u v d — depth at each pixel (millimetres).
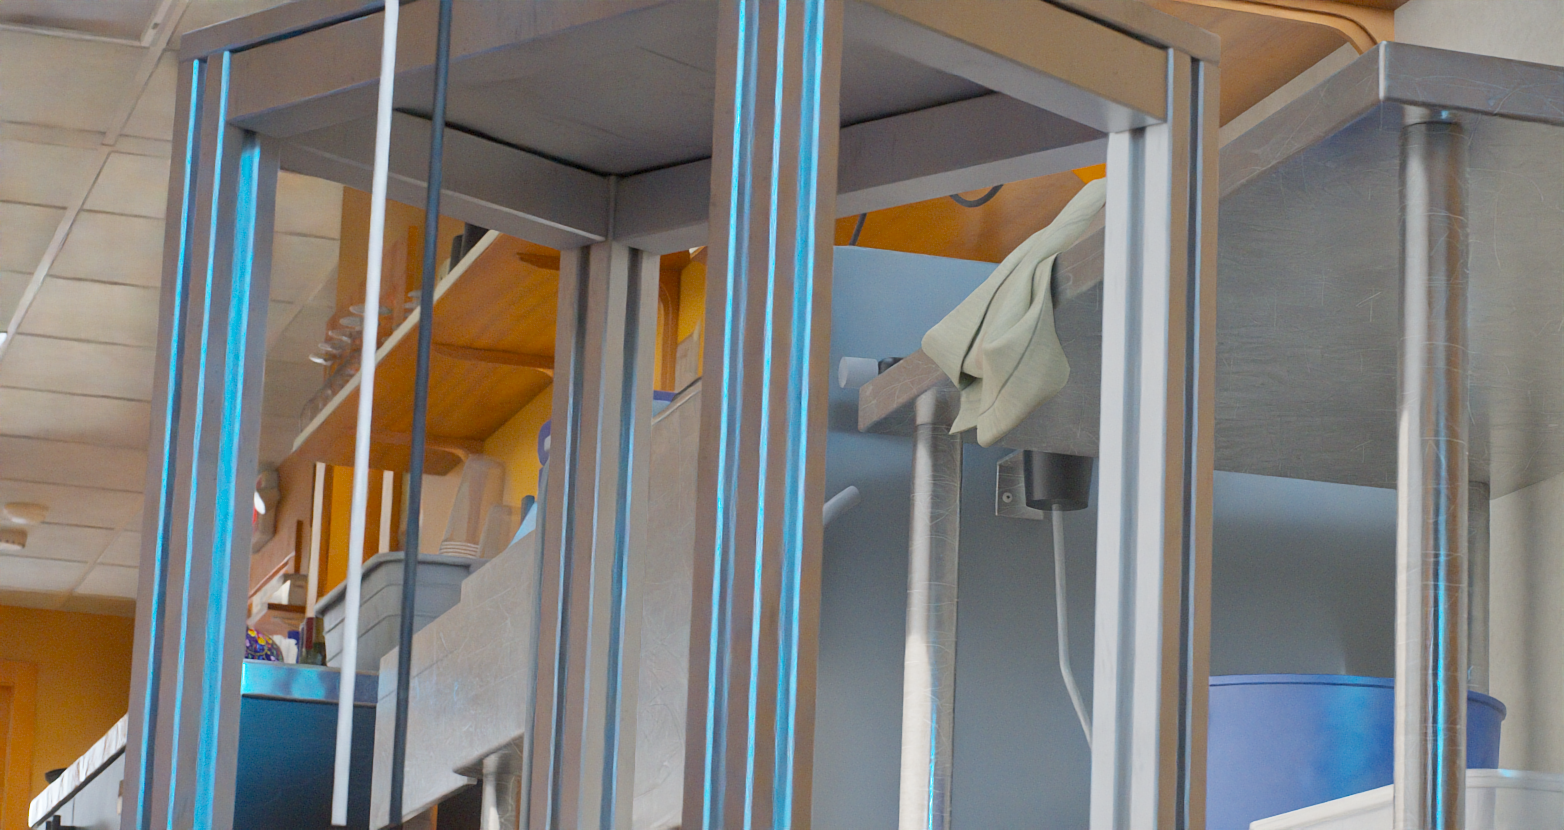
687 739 1712
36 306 9605
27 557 12851
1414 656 2122
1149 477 1921
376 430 6752
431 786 4291
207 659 1979
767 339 1725
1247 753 2655
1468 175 2190
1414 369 2157
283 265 9140
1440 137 2181
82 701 13774
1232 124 3759
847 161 2101
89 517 12152
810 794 1709
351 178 2109
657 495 3348
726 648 1716
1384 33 3427
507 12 1885
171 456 2000
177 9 7382
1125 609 1921
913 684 2910
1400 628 2133
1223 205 2359
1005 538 3192
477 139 2149
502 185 2159
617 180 2221
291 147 2057
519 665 3840
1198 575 1926
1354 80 2186
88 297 9499
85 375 10295
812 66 1772
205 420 1987
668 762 3228
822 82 1770
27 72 7776
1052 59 1895
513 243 5551
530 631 3699
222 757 1970
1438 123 2182
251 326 2016
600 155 2185
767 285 1731
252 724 5260
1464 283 2171
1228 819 2654
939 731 2901
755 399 1723
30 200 8679
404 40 1933
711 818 1698
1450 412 2148
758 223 1742
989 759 3151
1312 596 3261
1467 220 2183
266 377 10238
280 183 8475
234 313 2018
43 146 8269
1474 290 2522
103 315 9666
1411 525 2138
